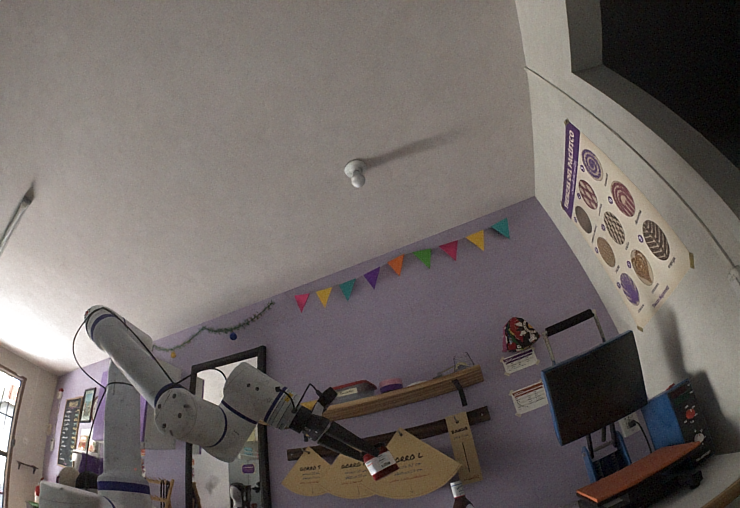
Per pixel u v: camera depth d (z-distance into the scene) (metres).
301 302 1.888
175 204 1.366
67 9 0.577
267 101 1.092
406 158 1.392
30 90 0.725
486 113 1.251
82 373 2.608
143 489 0.573
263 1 0.804
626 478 0.474
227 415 0.596
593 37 0.699
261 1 0.802
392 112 1.209
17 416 2.036
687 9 0.738
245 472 1.370
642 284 0.836
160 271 1.697
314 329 1.763
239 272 1.814
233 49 0.911
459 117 1.257
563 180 1.229
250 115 1.122
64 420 2.296
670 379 0.724
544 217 1.574
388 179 1.470
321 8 0.859
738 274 0.372
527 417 1.092
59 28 0.614
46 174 1.033
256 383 0.658
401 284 1.709
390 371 1.454
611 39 0.954
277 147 1.253
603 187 0.920
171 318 2.092
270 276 1.883
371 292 1.756
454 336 1.429
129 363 0.602
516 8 0.890
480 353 1.333
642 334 0.895
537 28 0.846
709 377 0.513
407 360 1.453
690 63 0.976
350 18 0.900
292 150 1.277
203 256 1.665
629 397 0.667
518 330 1.303
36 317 1.854
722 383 0.453
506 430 1.098
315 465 1.270
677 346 0.674
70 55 0.711
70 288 1.665
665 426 0.565
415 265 1.743
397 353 1.494
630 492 0.449
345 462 1.219
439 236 1.789
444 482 1.015
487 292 1.484
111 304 1.868
